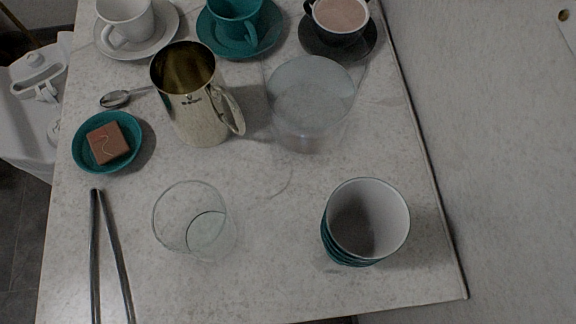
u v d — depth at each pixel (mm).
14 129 746
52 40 1688
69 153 473
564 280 264
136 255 420
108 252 422
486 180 351
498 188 333
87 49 541
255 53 509
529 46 271
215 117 422
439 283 400
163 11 551
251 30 475
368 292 399
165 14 549
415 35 470
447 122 414
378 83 505
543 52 258
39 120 793
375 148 466
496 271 351
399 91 499
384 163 458
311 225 429
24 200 1380
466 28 352
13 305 1231
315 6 490
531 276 301
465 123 376
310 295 399
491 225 351
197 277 409
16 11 1529
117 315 395
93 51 539
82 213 441
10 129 744
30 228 1337
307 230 427
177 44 398
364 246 363
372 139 471
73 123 491
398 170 454
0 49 1587
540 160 275
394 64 517
